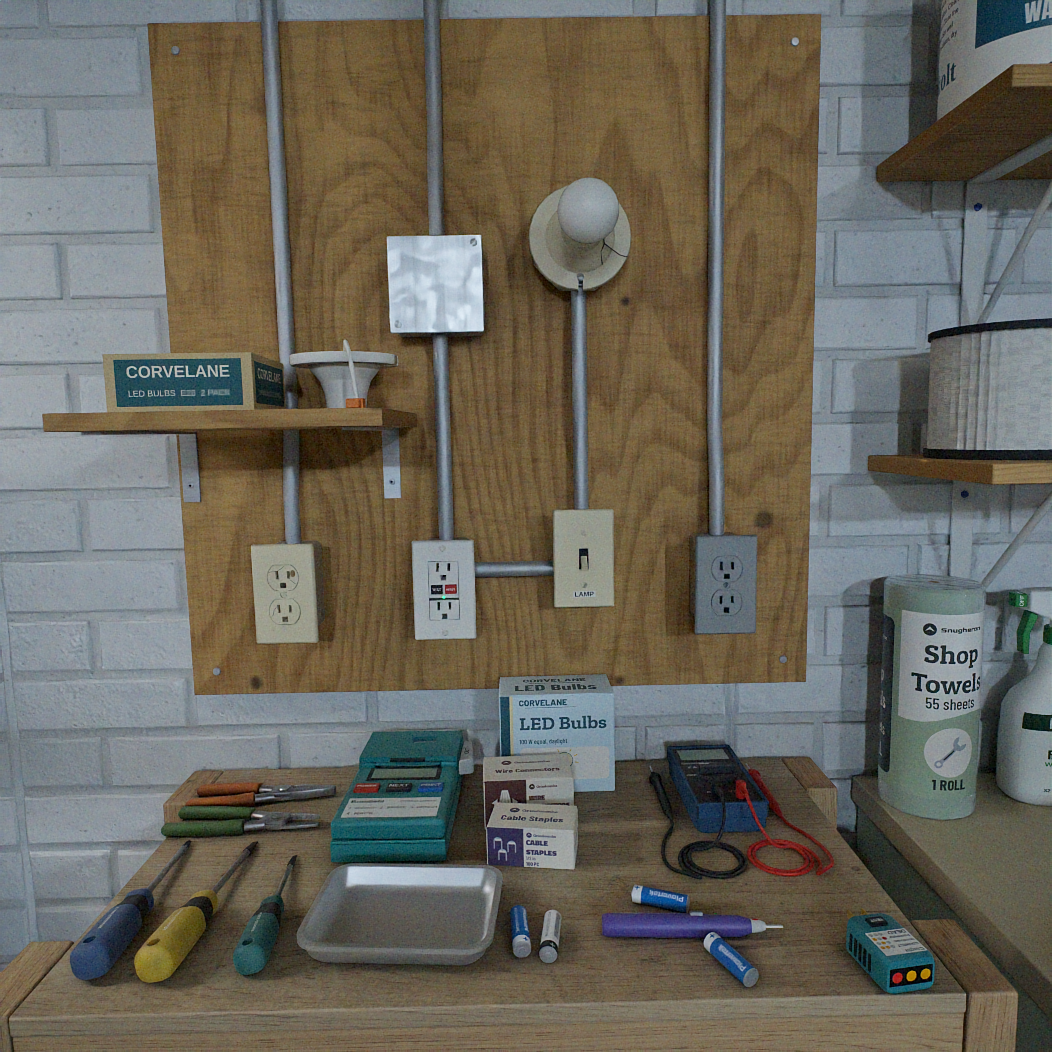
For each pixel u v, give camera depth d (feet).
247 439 3.047
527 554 3.112
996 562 2.926
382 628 3.140
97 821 3.291
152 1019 1.863
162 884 2.404
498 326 3.008
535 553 3.112
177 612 3.207
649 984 1.931
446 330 2.829
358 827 2.479
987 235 3.056
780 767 3.148
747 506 3.100
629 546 3.113
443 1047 1.887
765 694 3.260
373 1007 1.872
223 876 2.376
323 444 3.052
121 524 3.148
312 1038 1.881
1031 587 3.221
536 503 3.089
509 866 2.468
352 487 3.073
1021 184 3.036
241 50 2.883
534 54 2.896
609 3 2.943
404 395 3.034
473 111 2.917
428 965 2.015
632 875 2.405
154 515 3.145
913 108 3.000
